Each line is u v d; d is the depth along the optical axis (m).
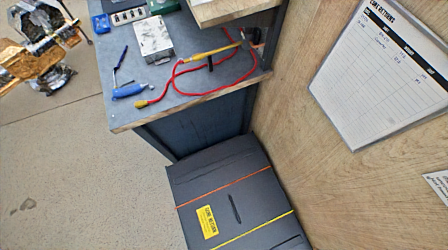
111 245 1.298
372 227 0.536
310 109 0.612
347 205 0.611
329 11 0.415
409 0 0.281
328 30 0.436
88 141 1.603
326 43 0.455
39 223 1.361
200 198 1.055
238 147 1.167
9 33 2.140
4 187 1.467
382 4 0.310
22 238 1.326
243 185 1.078
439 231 0.362
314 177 0.751
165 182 1.456
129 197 1.418
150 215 1.367
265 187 1.071
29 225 1.357
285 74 0.678
